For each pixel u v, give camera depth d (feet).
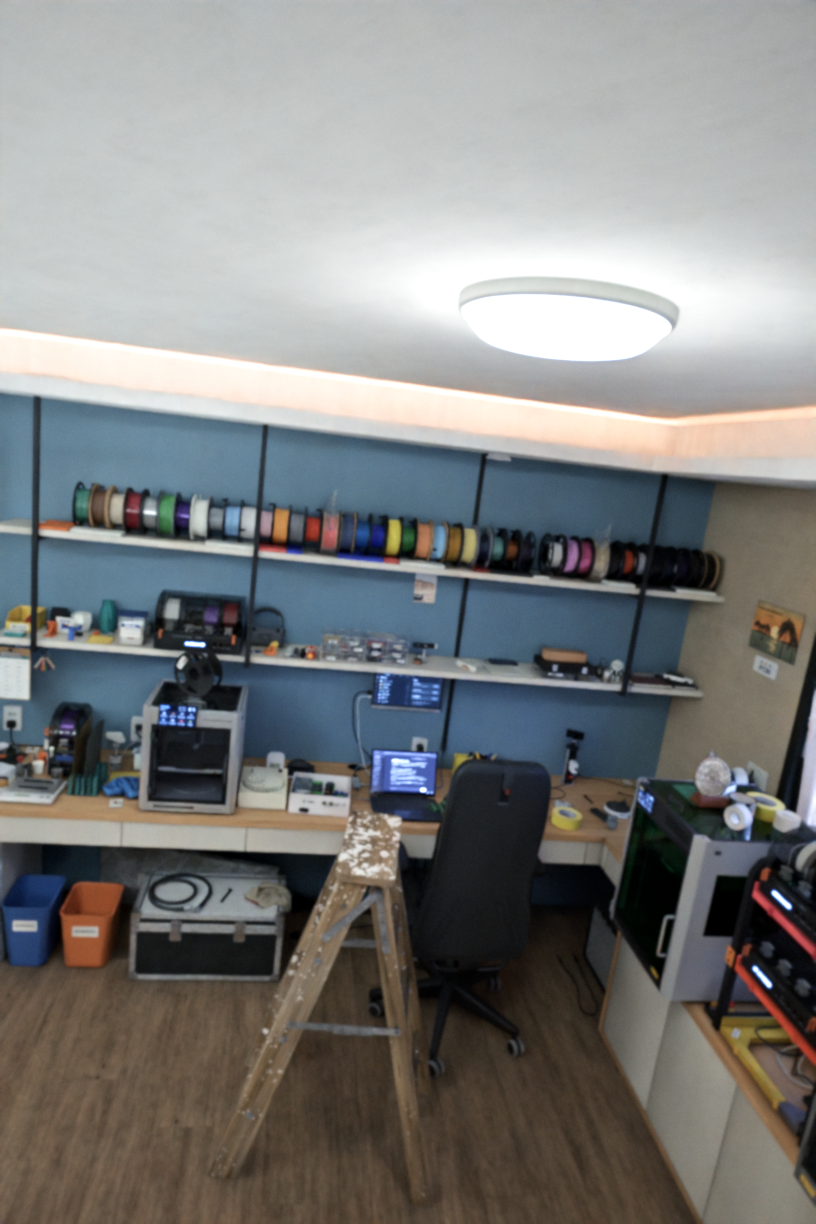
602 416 10.069
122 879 11.983
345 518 10.832
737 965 7.805
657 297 3.562
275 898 10.842
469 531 11.072
